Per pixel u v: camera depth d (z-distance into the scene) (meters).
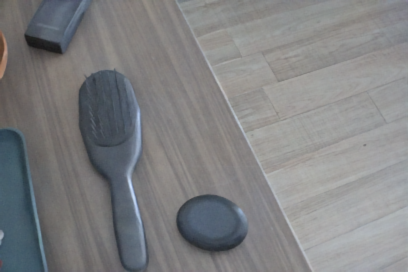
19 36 0.649
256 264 0.514
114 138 0.556
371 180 1.519
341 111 1.637
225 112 0.601
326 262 1.395
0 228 0.520
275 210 0.543
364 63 1.733
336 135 1.593
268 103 1.643
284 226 0.535
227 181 0.558
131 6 0.678
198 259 0.516
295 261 0.517
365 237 1.432
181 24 0.664
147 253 0.503
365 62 1.735
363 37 1.790
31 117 0.591
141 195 0.548
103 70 0.607
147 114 0.597
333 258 1.400
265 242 0.526
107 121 0.546
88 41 0.647
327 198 1.488
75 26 0.648
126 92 0.566
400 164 1.548
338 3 1.866
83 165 0.563
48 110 0.596
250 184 0.557
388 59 1.745
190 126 0.590
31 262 0.504
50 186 0.550
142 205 0.542
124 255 0.498
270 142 1.575
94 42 0.647
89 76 0.604
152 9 0.676
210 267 0.512
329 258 1.400
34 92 0.608
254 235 0.529
